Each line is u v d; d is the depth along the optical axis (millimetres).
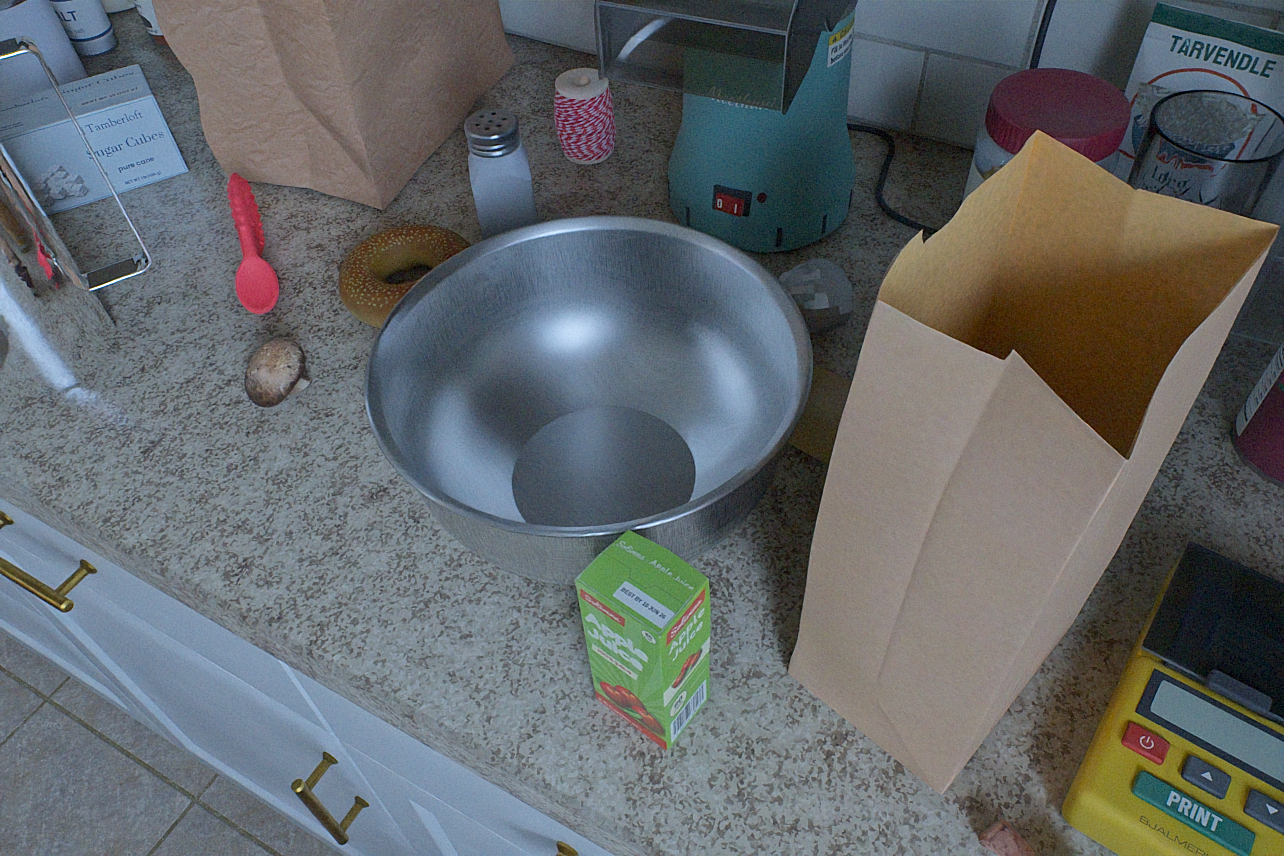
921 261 364
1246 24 615
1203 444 612
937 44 779
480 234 781
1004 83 618
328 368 688
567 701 516
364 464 629
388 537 591
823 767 488
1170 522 575
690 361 640
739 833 469
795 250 752
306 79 735
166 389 681
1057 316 429
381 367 532
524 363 645
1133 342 409
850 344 683
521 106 904
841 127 711
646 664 435
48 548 763
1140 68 659
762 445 584
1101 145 582
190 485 624
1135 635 528
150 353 706
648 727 490
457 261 586
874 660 438
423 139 839
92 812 1411
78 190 819
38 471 637
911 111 830
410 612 556
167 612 699
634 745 499
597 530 451
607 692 496
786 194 711
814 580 443
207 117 794
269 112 793
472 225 789
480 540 494
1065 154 379
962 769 484
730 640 536
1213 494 587
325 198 822
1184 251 365
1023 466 310
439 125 856
